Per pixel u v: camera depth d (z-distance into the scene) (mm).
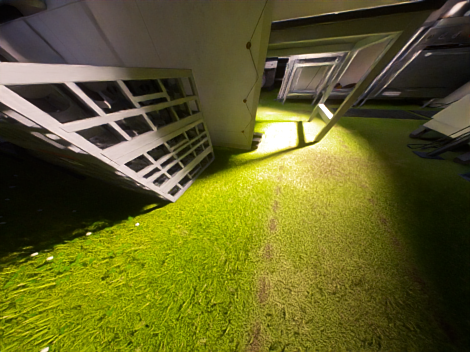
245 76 481
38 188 640
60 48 598
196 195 567
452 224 423
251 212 488
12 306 301
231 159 800
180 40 440
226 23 373
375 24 443
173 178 477
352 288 309
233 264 356
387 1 395
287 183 610
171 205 528
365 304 287
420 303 286
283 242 398
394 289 305
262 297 302
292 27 495
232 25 374
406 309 279
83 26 485
